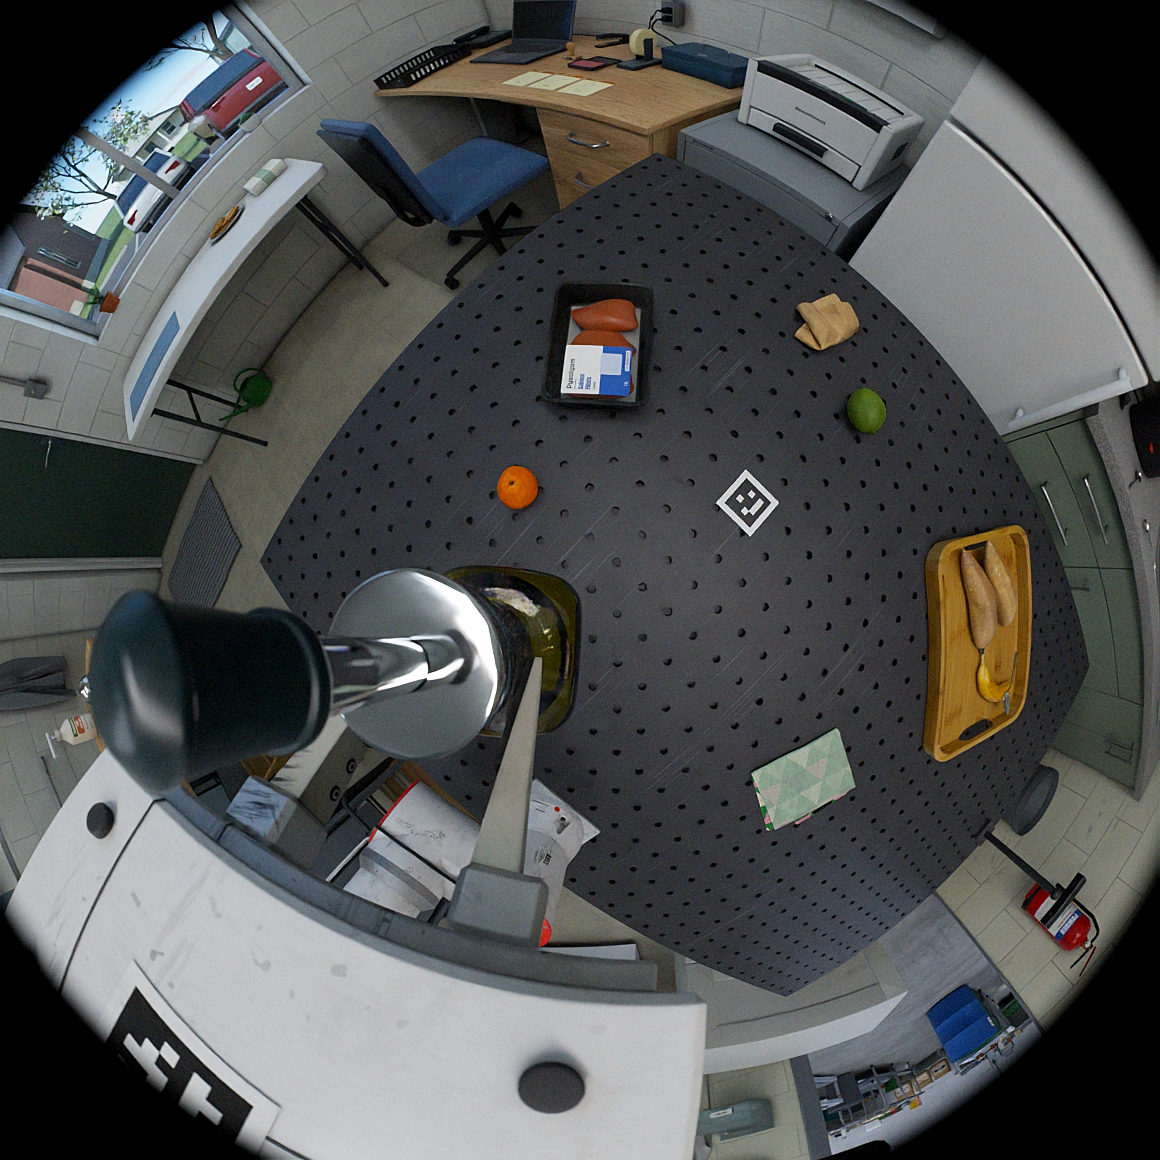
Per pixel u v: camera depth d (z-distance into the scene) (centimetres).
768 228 46.6
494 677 5.5
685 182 48.2
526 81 50.2
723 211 47.6
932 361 43.1
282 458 143.6
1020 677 39.3
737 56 33.0
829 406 47.2
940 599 41.9
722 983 73.4
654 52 43.8
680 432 50.7
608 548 52.6
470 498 55.2
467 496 55.3
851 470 47.1
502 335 53.9
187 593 158.6
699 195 48.0
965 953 88.1
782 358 48.0
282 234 97.1
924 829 44.8
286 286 122.1
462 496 55.4
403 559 57.1
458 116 95.8
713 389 49.8
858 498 47.1
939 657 42.4
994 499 42.0
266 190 63.2
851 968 59.8
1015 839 62.8
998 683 41.9
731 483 50.0
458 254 129.3
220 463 151.8
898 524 46.1
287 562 60.9
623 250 50.7
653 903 53.0
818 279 45.9
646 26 35.6
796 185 45.4
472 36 50.3
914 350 43.7
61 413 53.1
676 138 54.3
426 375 55.9
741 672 50.4
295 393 142.3
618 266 50.9
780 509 49.1
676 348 51.1
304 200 71.0
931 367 43.2
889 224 36.2
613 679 53.0
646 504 51.7
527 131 122.7
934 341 49.4
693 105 44.9
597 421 52.3
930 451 44.4
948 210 23.0
